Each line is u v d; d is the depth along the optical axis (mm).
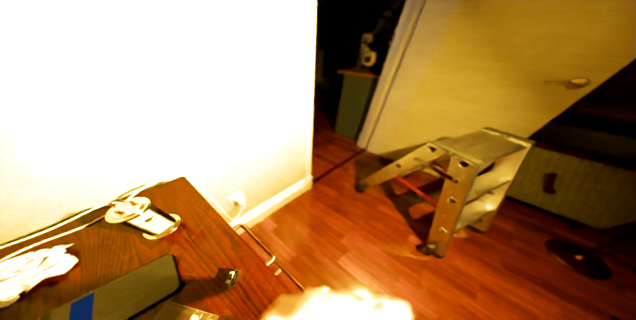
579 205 1041
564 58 794
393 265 963
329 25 3206
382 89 1409
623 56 709
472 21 889
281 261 974
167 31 373
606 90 1664
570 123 1251
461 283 896
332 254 1008
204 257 284
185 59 421
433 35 1008
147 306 227
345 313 73
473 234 1118
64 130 360
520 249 1042
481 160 672
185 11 373
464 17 897
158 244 301
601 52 732
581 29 727
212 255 287
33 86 305
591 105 1353
